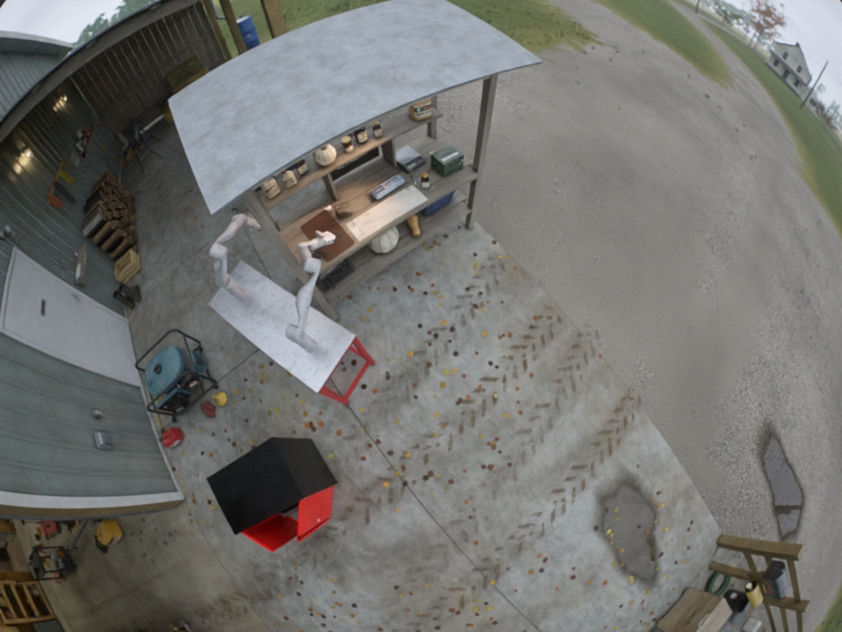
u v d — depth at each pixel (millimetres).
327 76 1289
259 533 1823
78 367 1874
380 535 2379
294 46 1340
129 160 4573
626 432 2603
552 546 2277
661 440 2541
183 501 2413
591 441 2600
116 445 1933
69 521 1924
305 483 1924
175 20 3340
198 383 2709
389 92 1288
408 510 2459
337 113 1236
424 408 2771
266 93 1241
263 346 2142
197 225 3623
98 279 2780
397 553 2317
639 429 2602
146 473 2112
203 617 1902
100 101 3430
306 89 1260
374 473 2579
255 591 2114
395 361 2925
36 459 905
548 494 2458
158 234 3637
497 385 2823
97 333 2388
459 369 2885
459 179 2572
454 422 2721
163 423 2705
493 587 2166
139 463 2115
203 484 2496
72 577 1617
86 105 3099
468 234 3385
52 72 714
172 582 2026
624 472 2469
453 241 3356
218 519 2375
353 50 1351
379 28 1421
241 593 2089
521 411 2730
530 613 2032
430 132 2745
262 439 2679
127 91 3836
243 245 3447
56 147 2070
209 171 1126
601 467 2507
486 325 3023
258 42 4985
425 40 1418
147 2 40669
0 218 957
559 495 2447
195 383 2598
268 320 2211
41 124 1576
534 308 3071
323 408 2784
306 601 2113
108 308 2774
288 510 2383
